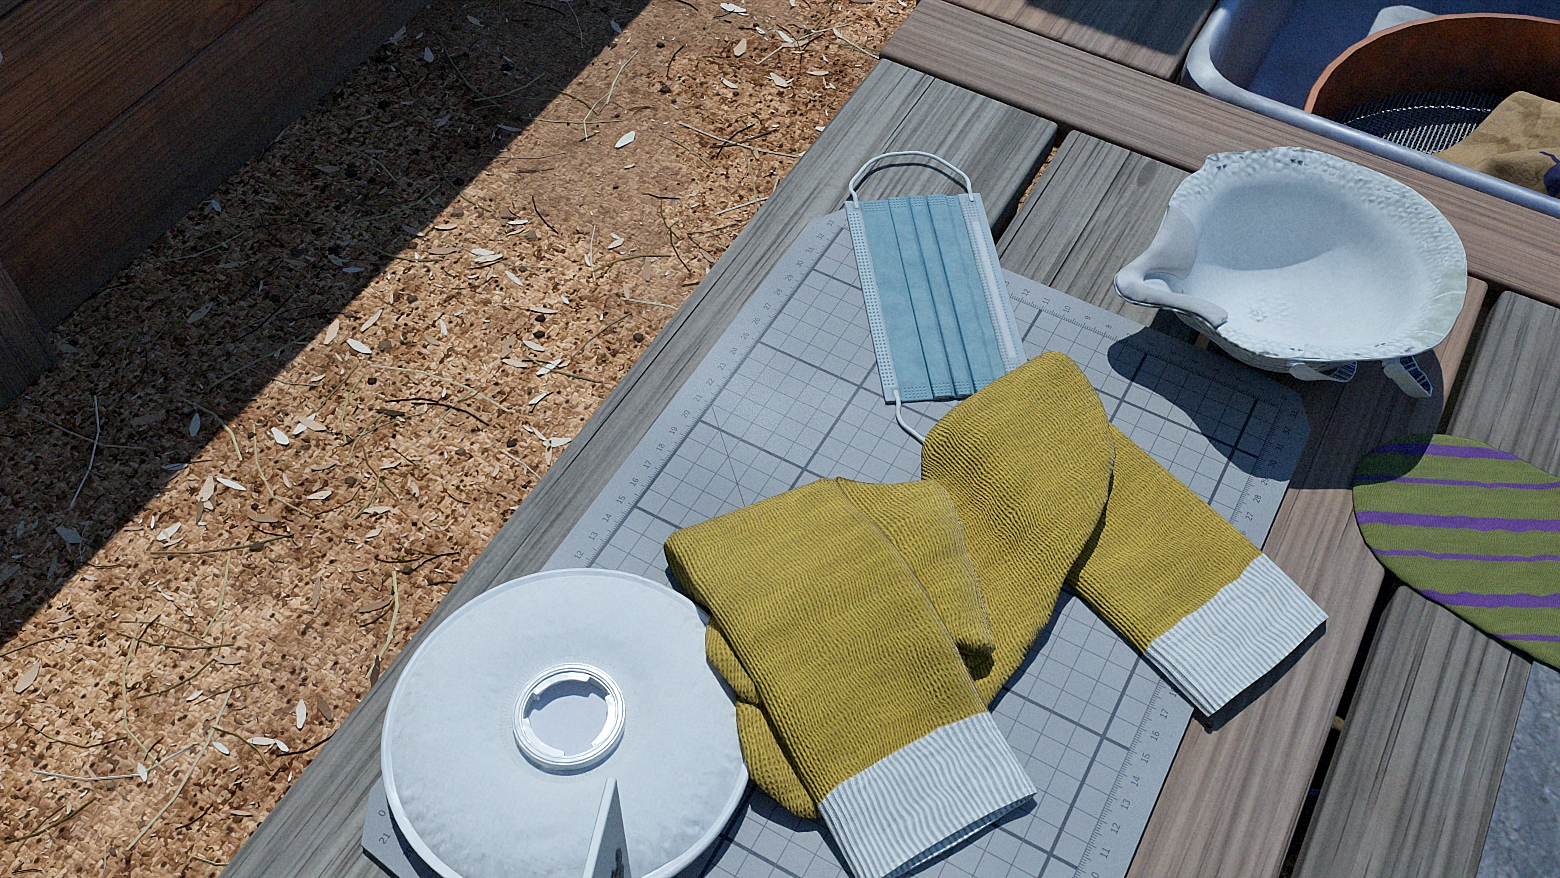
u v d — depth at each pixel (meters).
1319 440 0.610
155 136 1.745
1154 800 0.509
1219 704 0.525
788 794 0.494
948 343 0.627
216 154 1.849
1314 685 0.542
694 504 0.576
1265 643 0.541
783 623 0.512
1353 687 1.494
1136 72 0.748
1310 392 0.626
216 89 1.802
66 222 1.678
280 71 1.891
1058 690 0.533
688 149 1.953
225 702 1.451
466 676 0.506
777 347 0.626
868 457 0.592
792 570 0.527
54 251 1.680
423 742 0.493
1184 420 0.610
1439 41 0.986
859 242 0.662
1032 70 0.747
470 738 0.492
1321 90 0.938
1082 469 0.570
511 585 0.539
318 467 1.624
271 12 1.832
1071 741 0.521
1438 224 0.622
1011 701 0.529
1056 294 0.650
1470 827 0.511
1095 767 0.515
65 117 1.615
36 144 1.595
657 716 0.500
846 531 0.539
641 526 0.569
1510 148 0.969
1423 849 0.506
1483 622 0.558
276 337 1.733
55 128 1.609
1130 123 0.725
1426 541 0.579
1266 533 0.577
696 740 0.495
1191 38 0.768
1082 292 0.656
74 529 1.565
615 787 0.298
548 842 0.473
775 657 0.505
